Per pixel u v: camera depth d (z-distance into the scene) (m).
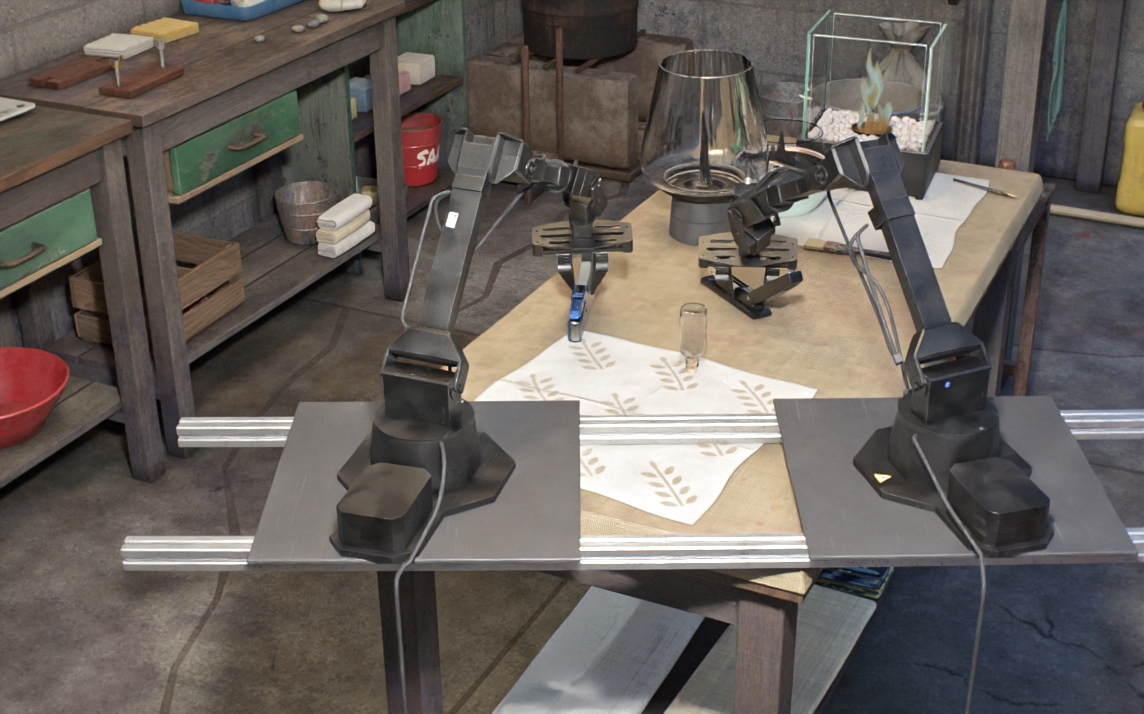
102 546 3.326
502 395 2.212
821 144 2.899
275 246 4.293
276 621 3.083
